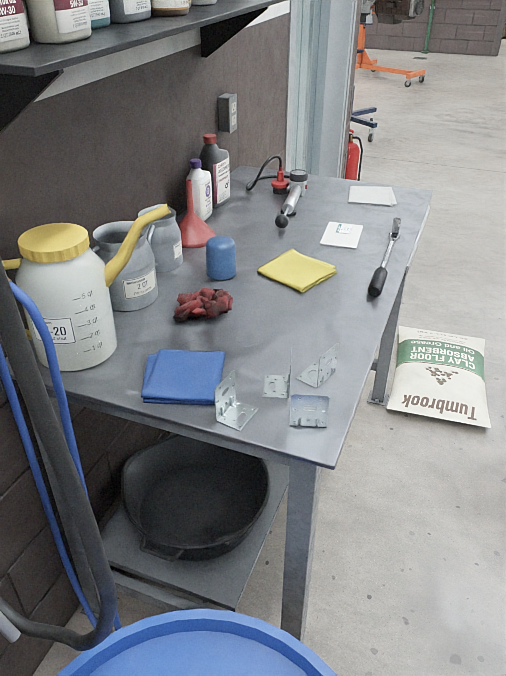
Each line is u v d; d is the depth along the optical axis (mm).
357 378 1115
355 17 3241
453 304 3030
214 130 1856
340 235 1627
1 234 1086
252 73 2049
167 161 1613
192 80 1650
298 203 1827
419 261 3422
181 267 1480
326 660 1557
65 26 892
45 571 1470
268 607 1677
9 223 1099
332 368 1111
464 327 2855
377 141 5349
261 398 1067
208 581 1515
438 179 4540
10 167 1072
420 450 2181
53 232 1060
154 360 1147
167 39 1482
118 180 1408
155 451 1764
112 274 1092
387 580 1747
